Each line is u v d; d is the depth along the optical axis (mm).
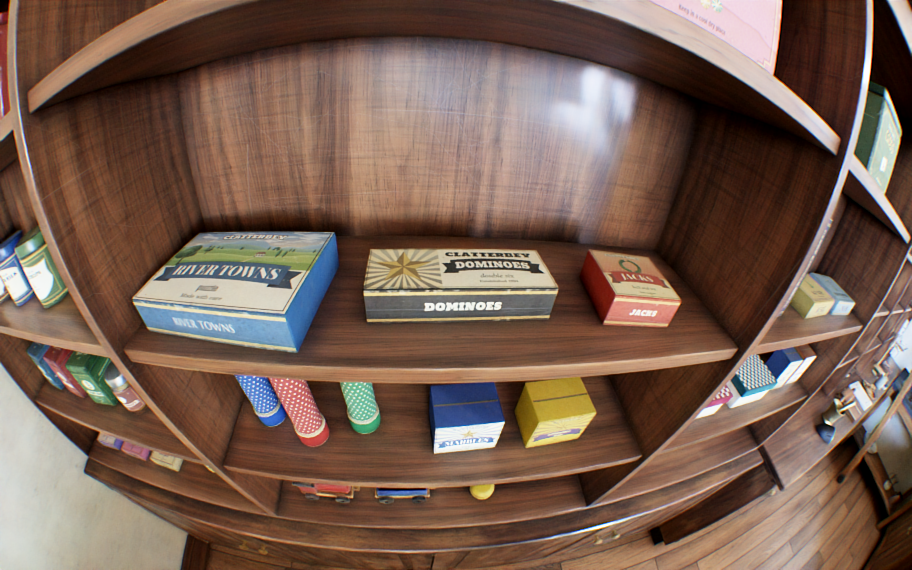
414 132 356
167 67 193
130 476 525
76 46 87
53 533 245
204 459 370
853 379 909
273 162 357
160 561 662
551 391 489
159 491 529
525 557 971
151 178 262
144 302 232
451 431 440
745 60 113
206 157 334
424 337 294
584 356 287
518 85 325
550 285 302
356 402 443
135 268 254
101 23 101
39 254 213
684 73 185
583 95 332
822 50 107
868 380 882
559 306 343
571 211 435
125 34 78
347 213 415
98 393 391
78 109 125
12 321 202
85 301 178
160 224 293
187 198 342
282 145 345
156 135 252
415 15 175
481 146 373
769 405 540
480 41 290
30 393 319
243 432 461
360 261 385
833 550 675
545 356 285
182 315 241
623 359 286
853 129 110
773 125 209
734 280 314
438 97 331
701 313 354
